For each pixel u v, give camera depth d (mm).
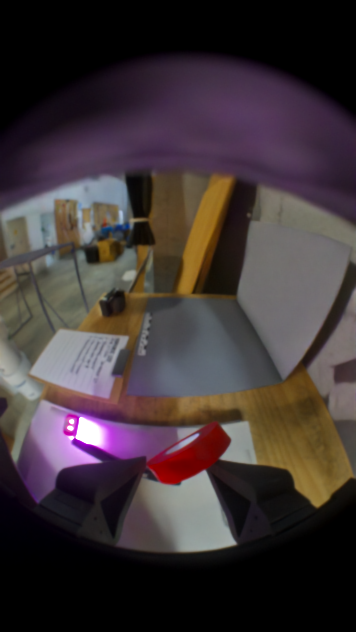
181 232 1600
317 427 207
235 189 876
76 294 2414
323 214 267
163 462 65
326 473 101
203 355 414
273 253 392
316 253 232
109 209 8598
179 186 1308
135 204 1274
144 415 267
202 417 272
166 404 294
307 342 267
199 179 1268
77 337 425
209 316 571
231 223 1040
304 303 282
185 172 1218
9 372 586
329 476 91
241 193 795
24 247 3010
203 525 70
